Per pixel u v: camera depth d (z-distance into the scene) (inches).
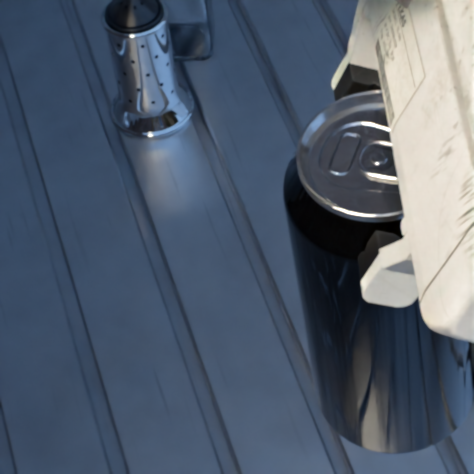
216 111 38.46
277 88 39.64
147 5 35.64
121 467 31.70
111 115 38.31
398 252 15.99
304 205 17.63
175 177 36.89
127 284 34.58
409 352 19.11
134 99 37.22
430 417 20.70
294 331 33.46
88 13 41.38
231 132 37.90
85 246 35.44
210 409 32.62
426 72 15.47
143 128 37.73
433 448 31.15
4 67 40.67
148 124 37.67
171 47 36.79
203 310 33.95
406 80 15.90
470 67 14.69
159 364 32.95
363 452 31.15
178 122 37.98
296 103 38.54
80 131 38.16
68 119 38.48
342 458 31.62
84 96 39.06
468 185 13.99
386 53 16.60
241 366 32.81
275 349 33.10
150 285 34.52
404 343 18.90
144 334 33.54
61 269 35.59
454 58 15.09
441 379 20.02
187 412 32.04
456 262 13.88
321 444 31.33
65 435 31.77
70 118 38.50
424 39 15.70
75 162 37.39
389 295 16.94
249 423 31.77
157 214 36.06
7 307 34.26
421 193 14.96
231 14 41.10
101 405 32.82
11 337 33.65
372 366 19.40
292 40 40.25
